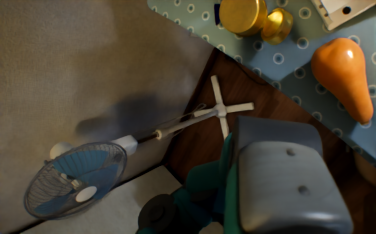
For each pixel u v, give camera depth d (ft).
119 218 4.426
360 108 0.737
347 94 0.731
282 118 3.876
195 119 3.937
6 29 1.539
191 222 0.300
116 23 2.387
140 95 3.637
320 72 0.750
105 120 3.396
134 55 2.945
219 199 0.300
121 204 4.715
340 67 0.679
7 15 1.473
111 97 3.164
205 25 1.259
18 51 1.750
